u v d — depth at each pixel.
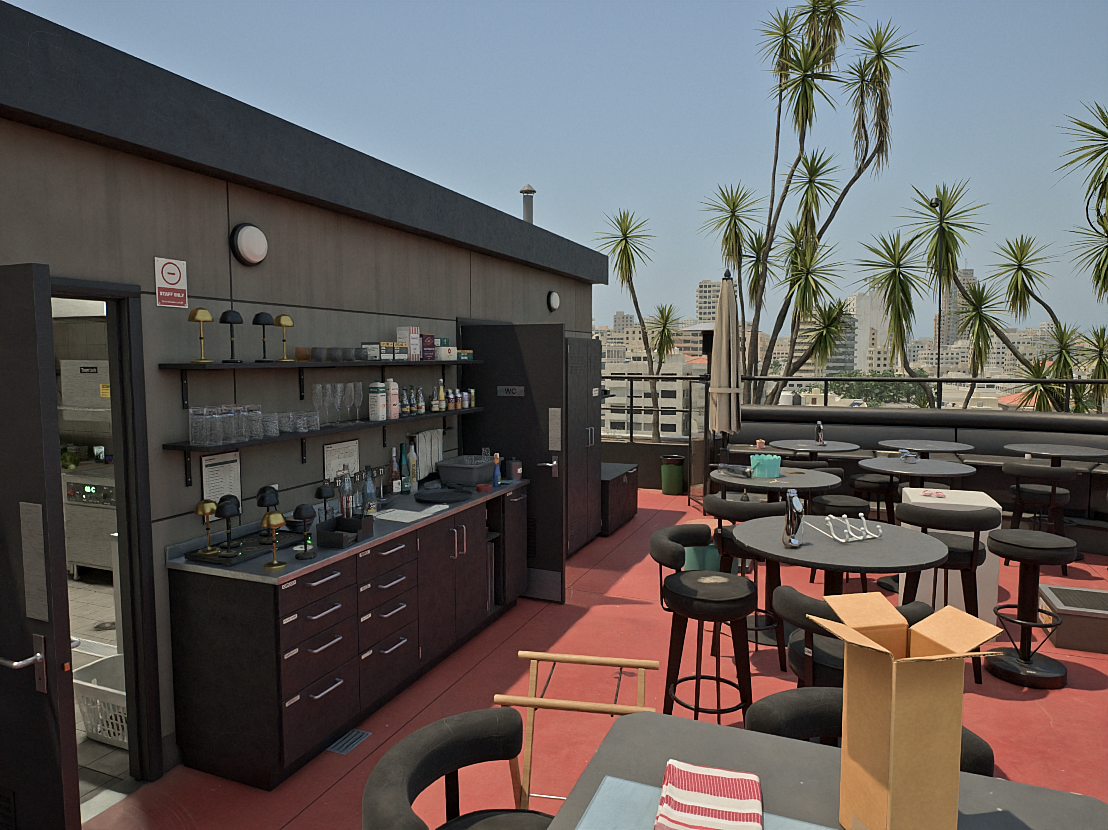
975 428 7.535
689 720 1.492
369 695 3.386
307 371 3.790
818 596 5.265
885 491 6.190
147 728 2.965
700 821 1.152
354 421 4.017
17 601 1.838
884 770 1.045
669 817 1.158
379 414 4.049
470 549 4.274
